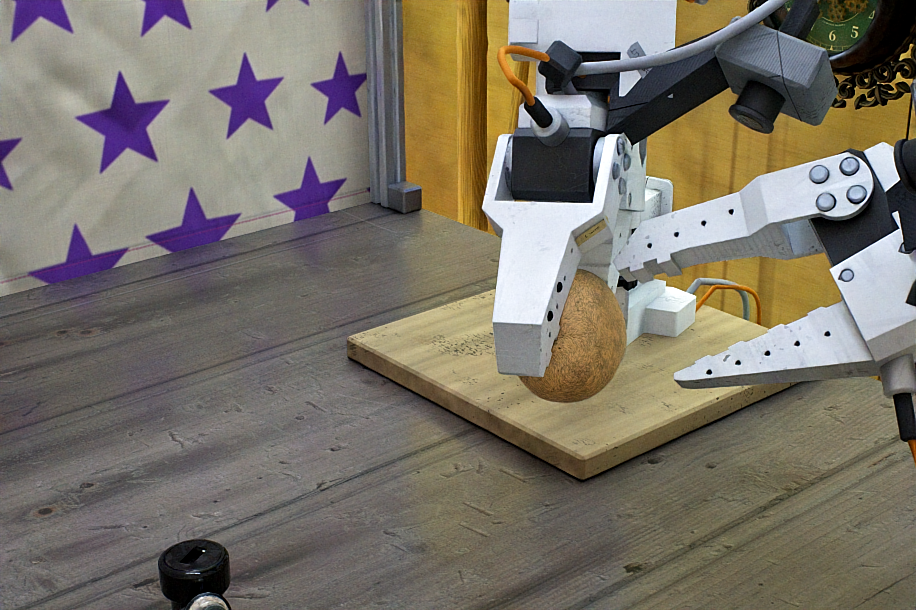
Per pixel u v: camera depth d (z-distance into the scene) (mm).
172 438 693
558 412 687
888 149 460
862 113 2021
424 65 2753
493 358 747
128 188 907
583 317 473
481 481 652
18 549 600
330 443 688
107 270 912
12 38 828
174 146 920
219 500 637
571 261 471
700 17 2202
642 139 512
